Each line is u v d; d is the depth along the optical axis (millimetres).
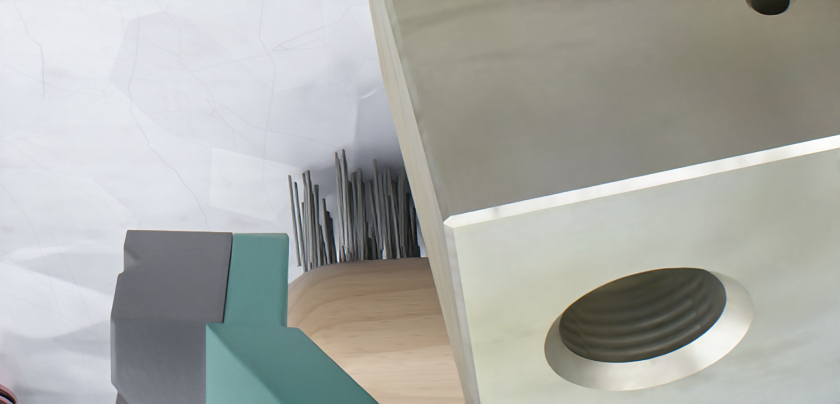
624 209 195
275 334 163
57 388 401
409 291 304
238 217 342
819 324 212
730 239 199
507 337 209
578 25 207
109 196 340
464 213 194
